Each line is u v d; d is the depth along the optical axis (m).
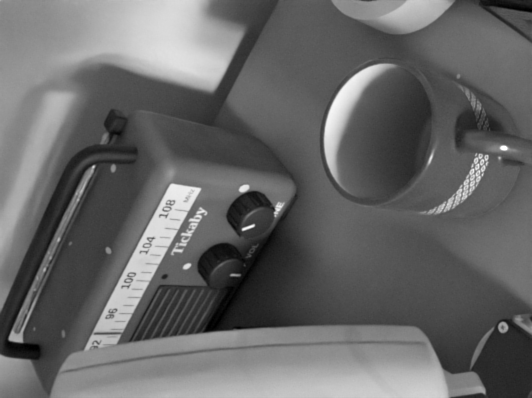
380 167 0.436
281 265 0.521
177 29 0.550
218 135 0.494
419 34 0.497
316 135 0.528
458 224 0.452
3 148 0.482
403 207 0.380
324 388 0.104
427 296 0.453
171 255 0.456
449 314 0.442
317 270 0.503
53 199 0.405
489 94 0.459
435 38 0.489
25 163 0.501
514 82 0.451
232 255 0.480
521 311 0.418
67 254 0.455
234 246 0.492
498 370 0.384
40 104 0.490
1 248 0.517
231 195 0.466
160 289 0.463
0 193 0.496
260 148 0.523
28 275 0.414
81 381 0.097
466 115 0.386
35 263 0.413
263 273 0.529
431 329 0.446
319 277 0.500
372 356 0.110
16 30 0.450
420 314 0.453
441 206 0.398
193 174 0.434
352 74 0.395
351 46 0.527
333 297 0.491
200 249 0.473
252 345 0.108
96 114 0.530
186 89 0.585
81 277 0.441
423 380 0.109
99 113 0.532
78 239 0.451
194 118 0.606
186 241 0.459
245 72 0.583
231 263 0.478
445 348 0.439
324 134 0.398
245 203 0.467
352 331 0.116
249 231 0.473
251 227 0.472
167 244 0.448
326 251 0.502
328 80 0.532
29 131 0.492
